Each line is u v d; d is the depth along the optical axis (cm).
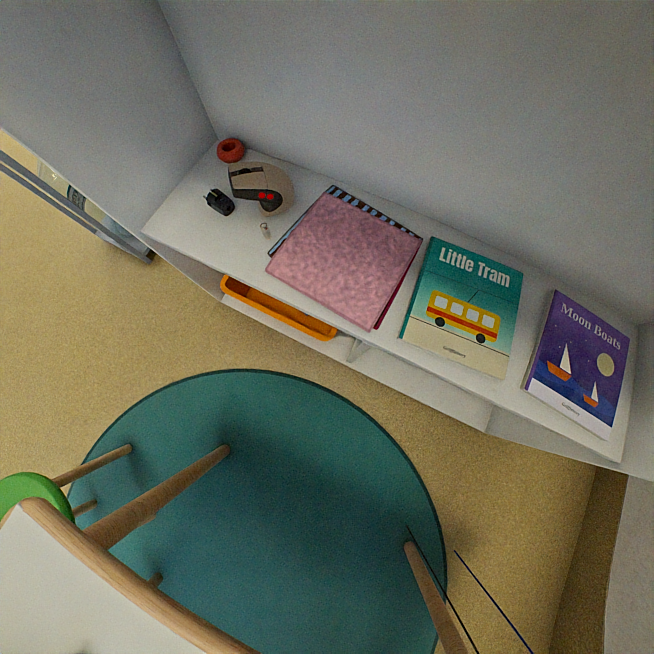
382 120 30.6
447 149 30.0
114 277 82.9
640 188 21.4
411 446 68.4
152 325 78.0
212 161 46.0
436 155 31.5
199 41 29.4
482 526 62.0
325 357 75.4
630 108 17.1
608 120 18.5
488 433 65.8
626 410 33.0
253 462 66.7
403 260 38.7
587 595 50.9
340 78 27.7
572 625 50.6
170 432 68.6
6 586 17.6
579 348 34.7
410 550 57.3
